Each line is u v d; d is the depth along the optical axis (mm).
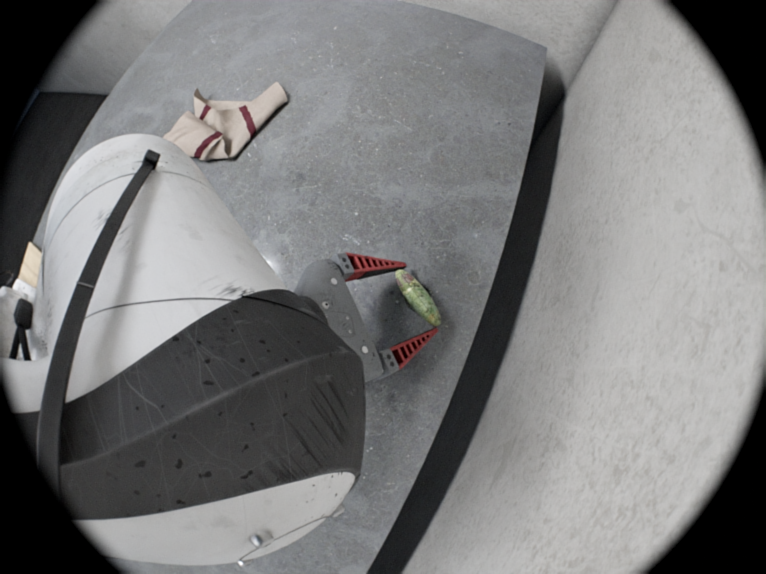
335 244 428
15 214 1272
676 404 137
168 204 93
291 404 65
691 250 166
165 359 56
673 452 120
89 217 80
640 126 272
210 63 506
